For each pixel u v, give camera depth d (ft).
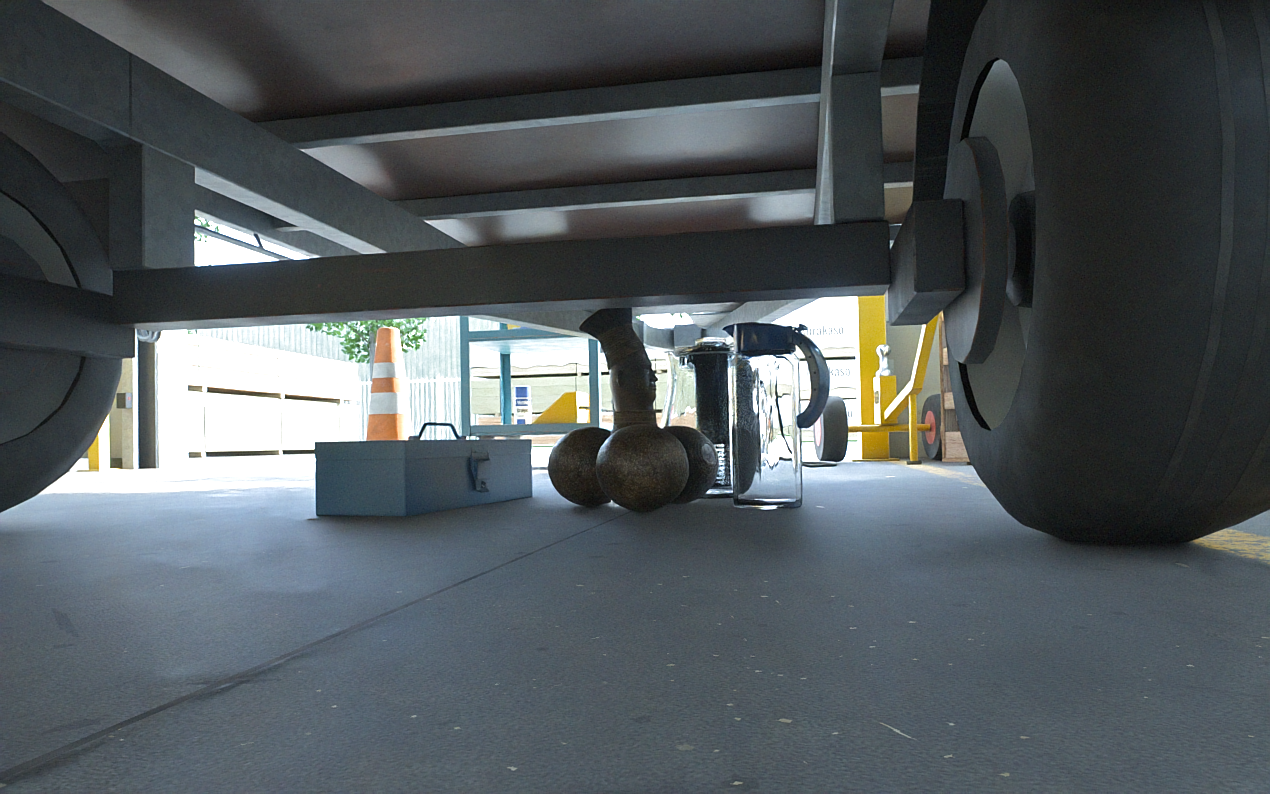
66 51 2.951
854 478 6.062
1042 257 1.774
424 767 0.760
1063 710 0.883
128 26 3.303
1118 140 1.535
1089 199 1.594
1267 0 1.489
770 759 0.766
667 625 1.336
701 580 1.762
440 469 3.738
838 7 2.362
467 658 1.149
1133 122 1.522
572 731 0.850
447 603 1.552
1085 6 1.647
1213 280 1.492
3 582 1.879
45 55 2.867
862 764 0.749
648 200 5.430
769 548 2.259
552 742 0.819
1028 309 2.576
